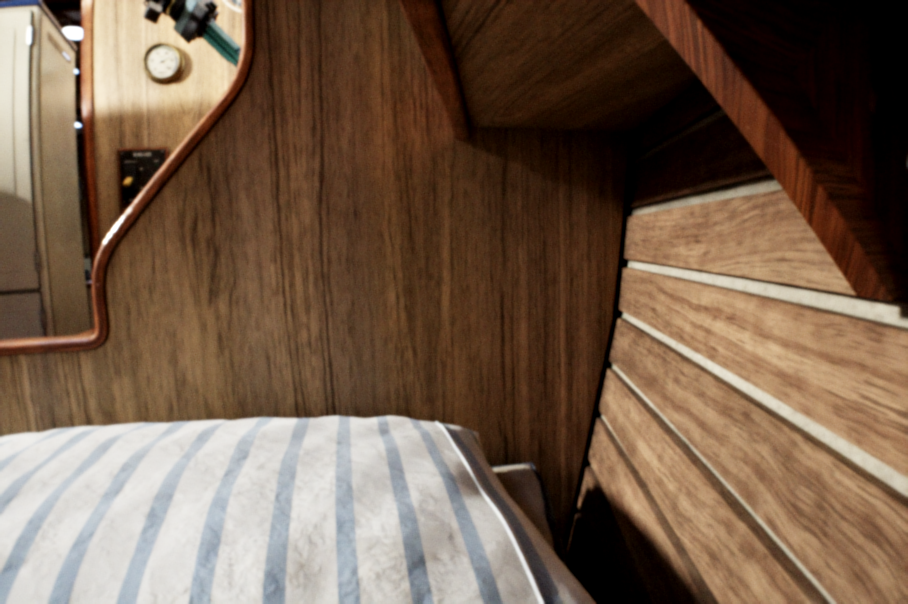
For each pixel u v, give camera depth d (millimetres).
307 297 505
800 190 156
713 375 342
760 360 275
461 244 543
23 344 432
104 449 292
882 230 158
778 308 261
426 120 519
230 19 1306
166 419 479
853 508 185
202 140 464
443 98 373
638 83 390
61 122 915
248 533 221
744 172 309
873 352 185
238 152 474
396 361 536
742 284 318
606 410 579
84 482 246
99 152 1252
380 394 535
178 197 463
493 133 540
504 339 567
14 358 434
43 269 821
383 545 223
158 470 265
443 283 541
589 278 589
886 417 174
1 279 790
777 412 263
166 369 475
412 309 535
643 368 482
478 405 566
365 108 502
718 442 311
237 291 486
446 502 268
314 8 478
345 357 521
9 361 433
